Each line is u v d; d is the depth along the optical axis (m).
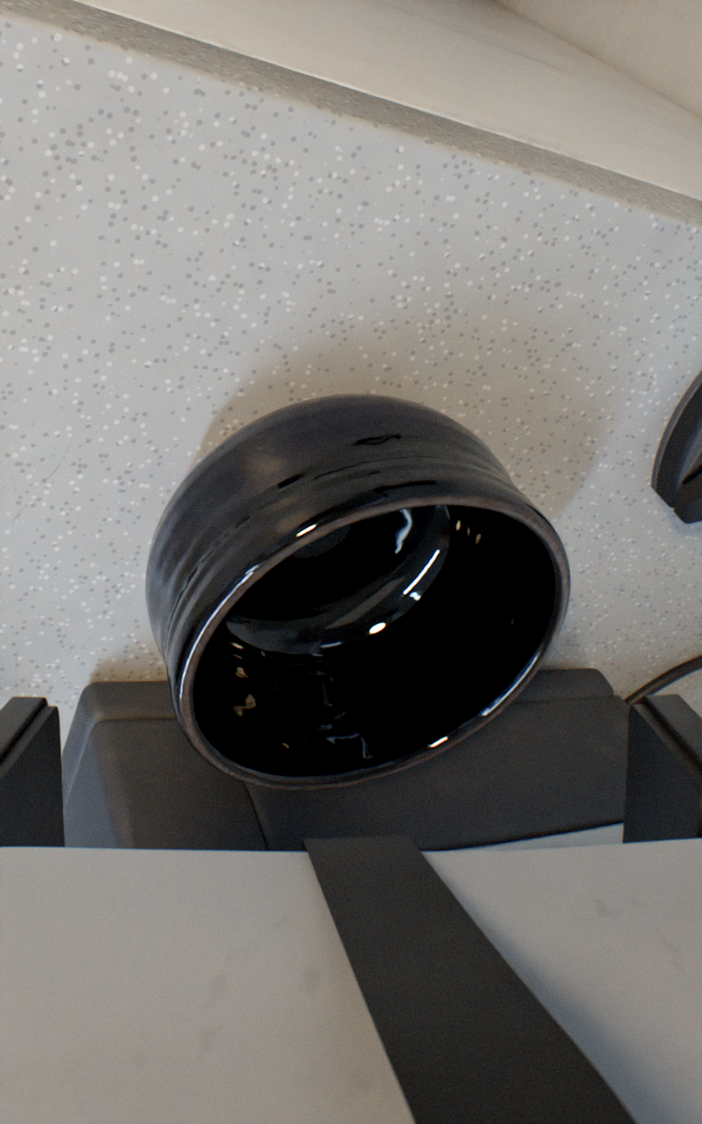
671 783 0.137
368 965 0.072
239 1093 0.059
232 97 0.290
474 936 0.076
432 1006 0.063
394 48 0.450
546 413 0.380
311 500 0.284
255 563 0.280
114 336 0.318
